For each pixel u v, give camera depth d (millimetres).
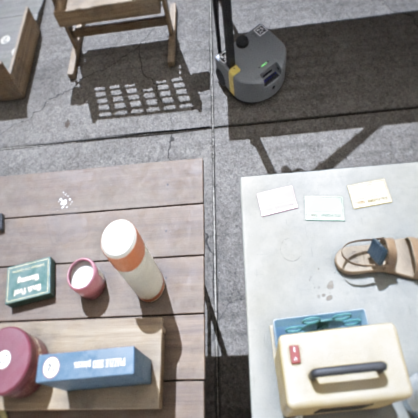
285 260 1034
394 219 1037
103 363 752
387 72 2158
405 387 677
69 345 920
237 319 1726
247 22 2472
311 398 691
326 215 1067
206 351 1689
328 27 2358
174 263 1075
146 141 2201
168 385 948
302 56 2295
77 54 2534
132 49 2523
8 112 2448
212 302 1773
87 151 2231
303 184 1118
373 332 721
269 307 990
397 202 1056
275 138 2086
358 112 2086
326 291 986
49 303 1079
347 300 970
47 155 2261
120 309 1043
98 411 946
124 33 2597
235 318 1729
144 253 861
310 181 1119
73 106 2389
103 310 1049
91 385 826
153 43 2515
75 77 2483
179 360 968
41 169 2226
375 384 686
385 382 685
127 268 836
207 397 1613
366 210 1059
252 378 927
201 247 1083
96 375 745
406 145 1958
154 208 1155
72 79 2486
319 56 2276
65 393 877
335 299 975
